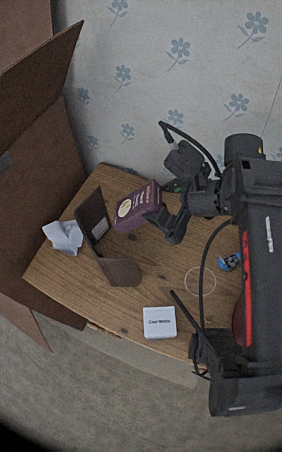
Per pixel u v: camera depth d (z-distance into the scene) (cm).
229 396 15.9
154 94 58.5
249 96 49.0
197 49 45.7
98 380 113.5
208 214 41.3
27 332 98.6
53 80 49.3
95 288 61.2
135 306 59.1
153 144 71.6
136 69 54.8
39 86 45.0
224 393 17.4
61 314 99.2
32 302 74.7
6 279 59.3
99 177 81.6
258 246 23.5
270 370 15.8
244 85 47.6
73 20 49.0
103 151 83.5
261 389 14.4
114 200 76.8
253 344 18.3
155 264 65.9
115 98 64.0
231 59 44.5
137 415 101.2
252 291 21.5
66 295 59.4
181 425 97.5
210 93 52.4
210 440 89.8
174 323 47.0
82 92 66.6
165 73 52.9
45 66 41.3
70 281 61.8
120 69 56.3
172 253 67.9
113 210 74.9
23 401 95.7
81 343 126.6
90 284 61.7
